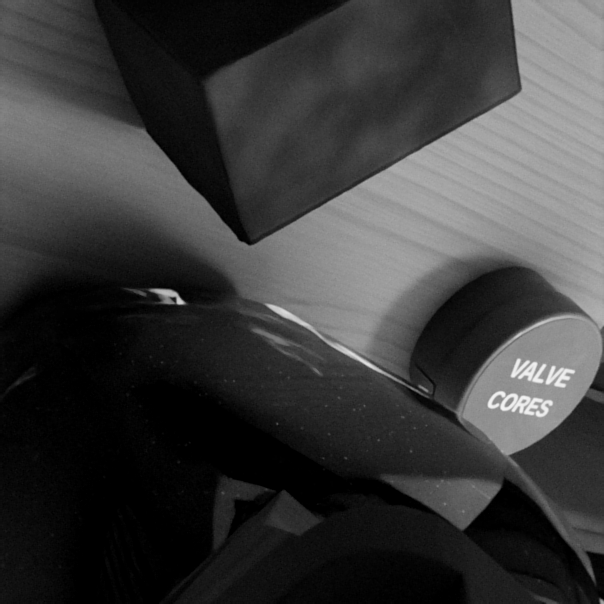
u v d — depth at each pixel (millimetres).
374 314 486
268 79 338
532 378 502
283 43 335
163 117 371
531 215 499
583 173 500
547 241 511
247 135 344
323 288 467
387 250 472
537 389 507
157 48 342
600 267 534
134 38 354
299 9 339
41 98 376
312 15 336
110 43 374
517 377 497
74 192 398
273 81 339
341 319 480
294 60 339
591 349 510
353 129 360
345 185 369
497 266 505
